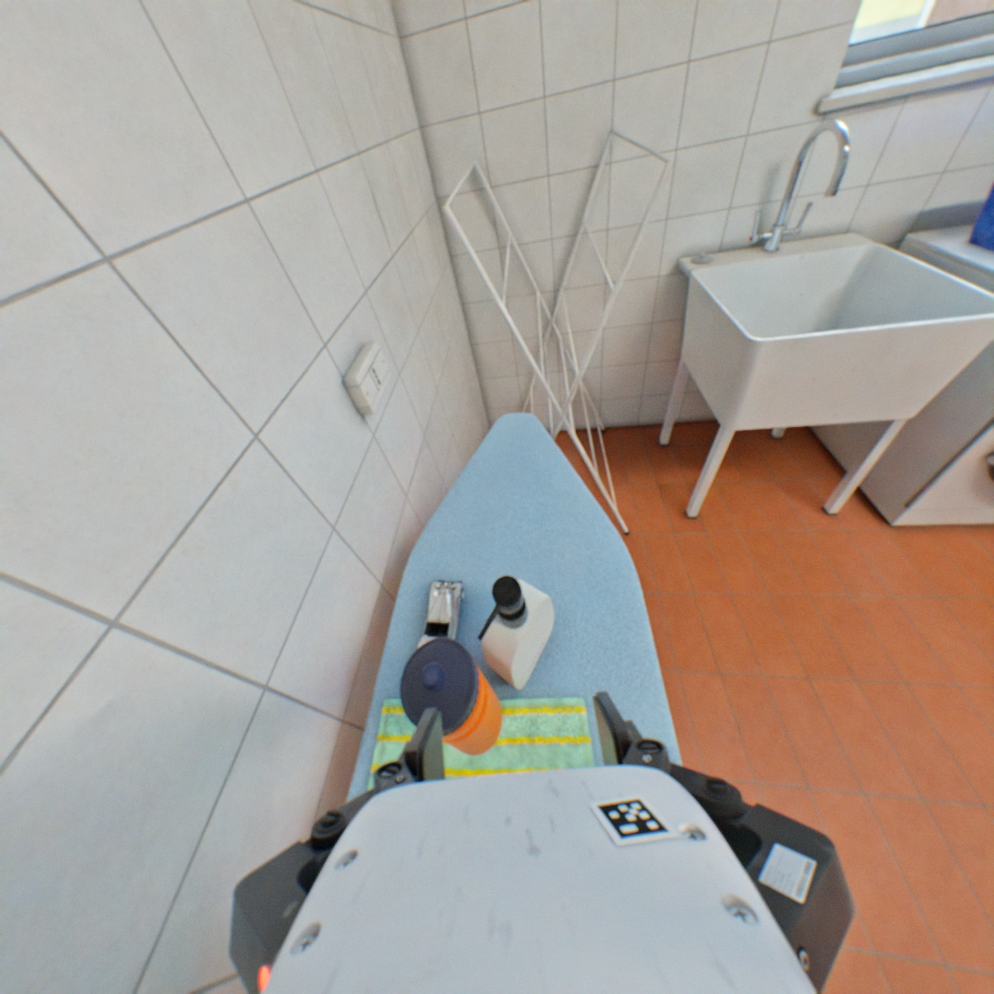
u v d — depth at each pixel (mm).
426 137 1173
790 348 917
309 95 575
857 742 961
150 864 286
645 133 1118
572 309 1524
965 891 777
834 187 962
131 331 301
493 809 95
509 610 365
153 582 303
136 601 290
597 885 70
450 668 323
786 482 1535
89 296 275
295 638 456
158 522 310
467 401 1521
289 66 531
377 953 64
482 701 338
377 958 63
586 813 90
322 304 566
